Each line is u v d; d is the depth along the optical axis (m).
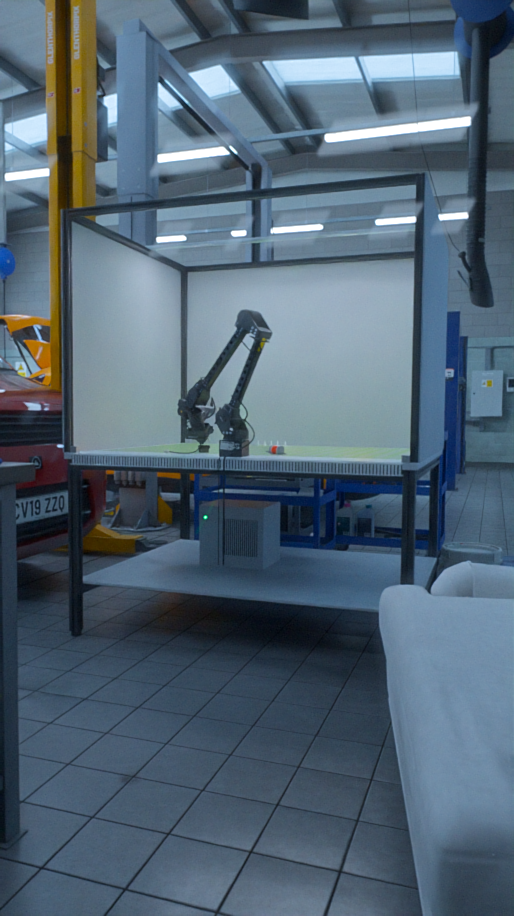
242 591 2.823
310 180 14.068
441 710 1.105
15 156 13.341
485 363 13.112
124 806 1.681
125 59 5.585
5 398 3.289
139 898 1.362
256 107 11.854
